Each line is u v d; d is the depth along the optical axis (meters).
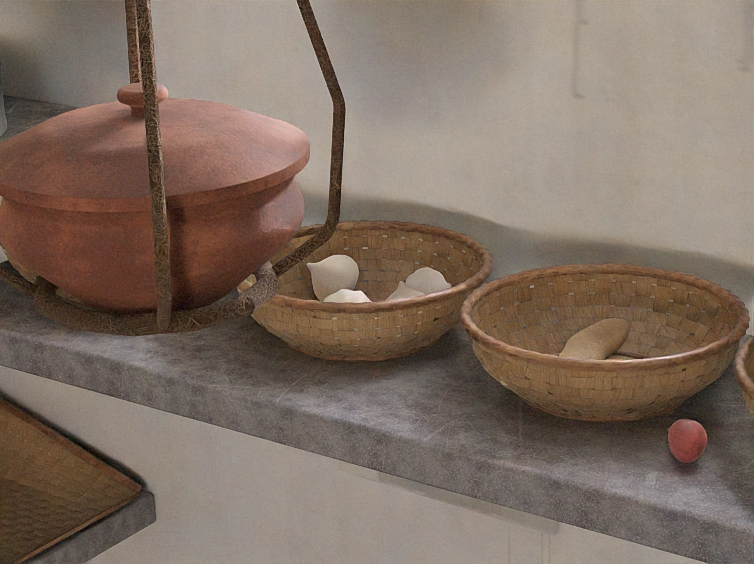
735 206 1.479
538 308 1.476
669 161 1.502
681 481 1.248
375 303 1.408
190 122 0.956
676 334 1.449
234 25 1.730
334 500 1.832
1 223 0.955
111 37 1.827
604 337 1.393
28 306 1.610
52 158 0.925
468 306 1.396
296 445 1.394
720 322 1.420
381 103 1.655
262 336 1.526
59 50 1.874
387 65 1.639
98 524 1.915
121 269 0.910
